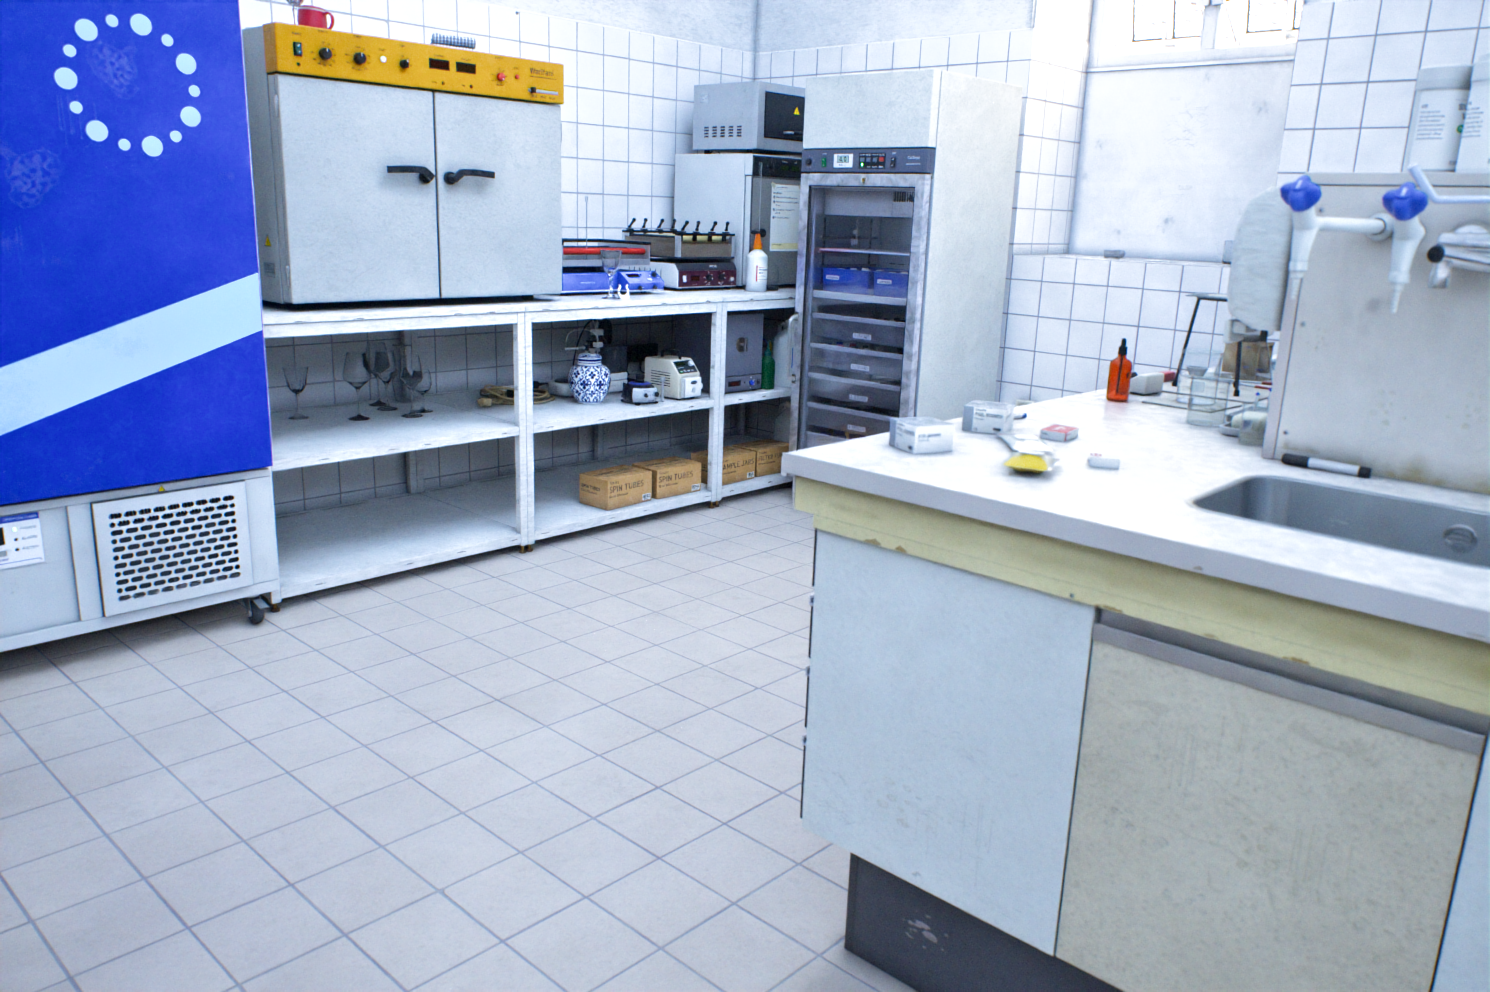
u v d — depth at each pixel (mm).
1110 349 4574
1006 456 1770
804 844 2290
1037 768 1563
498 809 2381
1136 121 4855
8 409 2733
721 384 4718
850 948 1958
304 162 3325
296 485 4280
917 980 1862
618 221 5180
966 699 1628
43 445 2805
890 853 1778
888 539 1665
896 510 1646
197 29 2877
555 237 4043
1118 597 1425
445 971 1877
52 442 2818
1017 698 1568
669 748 2676
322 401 4291
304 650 3174
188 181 2933
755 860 2228
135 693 2866
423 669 3075
